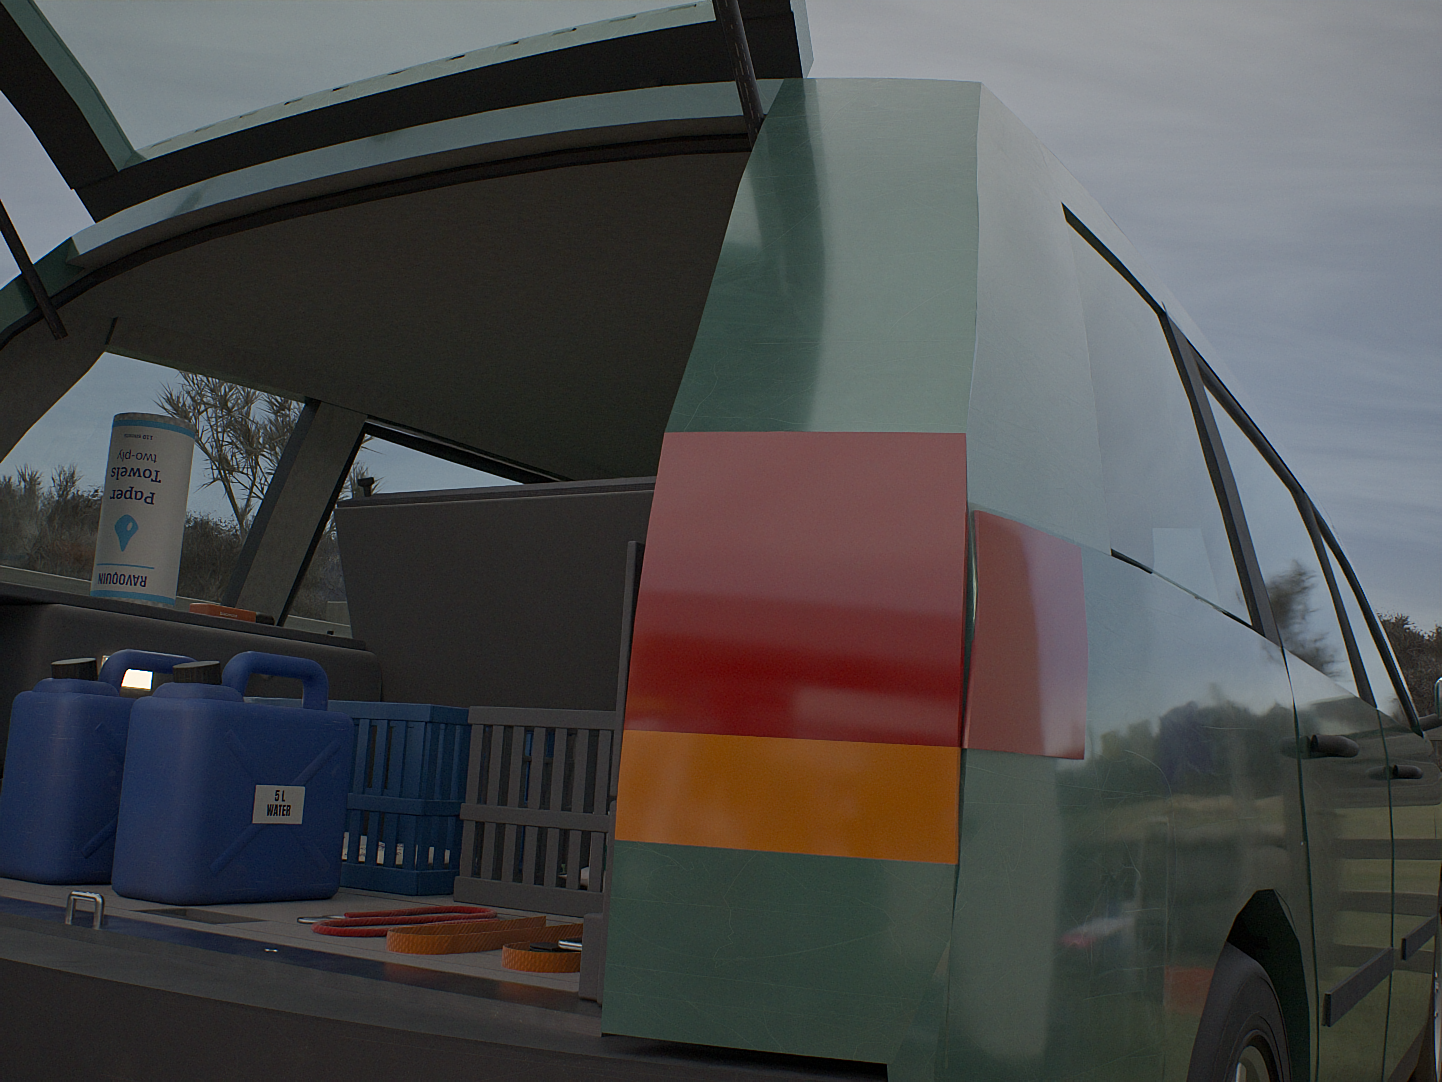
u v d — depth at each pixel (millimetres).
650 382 2547
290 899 1564
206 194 1696
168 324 2153
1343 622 2569
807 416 1001
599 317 2175
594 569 2092
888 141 1210
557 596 2134
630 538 2052
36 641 1838
